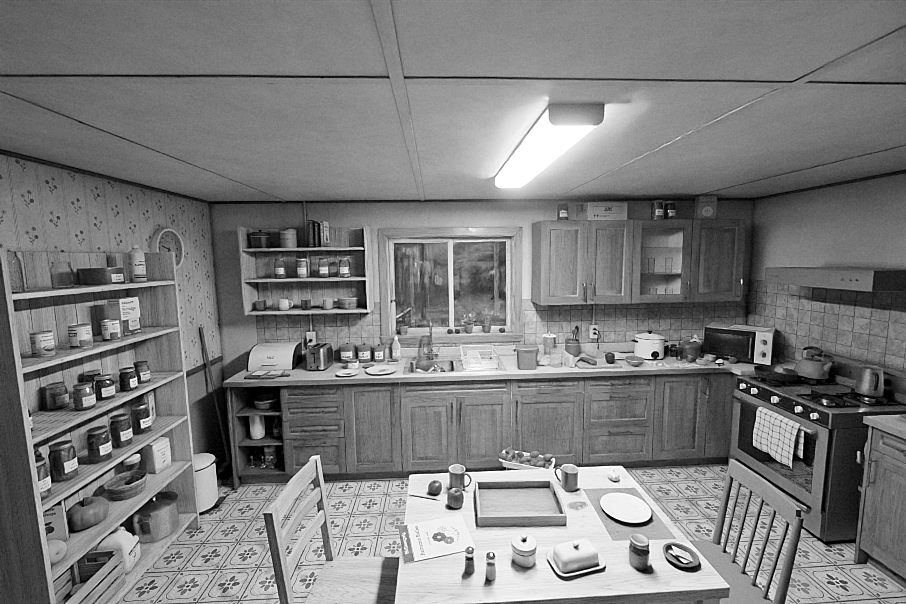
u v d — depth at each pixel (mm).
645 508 1648
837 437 2359
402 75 1102
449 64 1055
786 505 1505
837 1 806
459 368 3292
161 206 2821
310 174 2394
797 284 2740
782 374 2946
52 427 1702
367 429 3128
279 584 1404
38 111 1314
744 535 2539
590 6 816
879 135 1739
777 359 3293
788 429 2547
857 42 965
